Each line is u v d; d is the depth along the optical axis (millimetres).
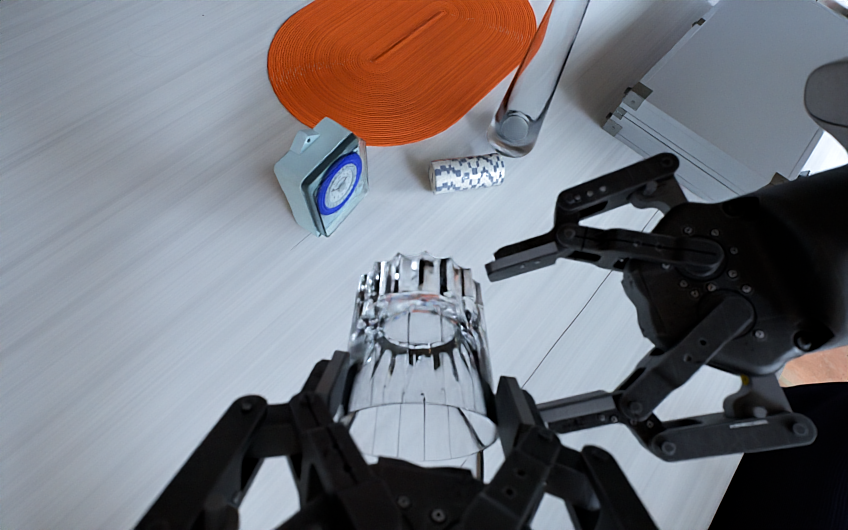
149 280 388
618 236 177
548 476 136
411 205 448
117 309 374
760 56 506
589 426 172
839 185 148
